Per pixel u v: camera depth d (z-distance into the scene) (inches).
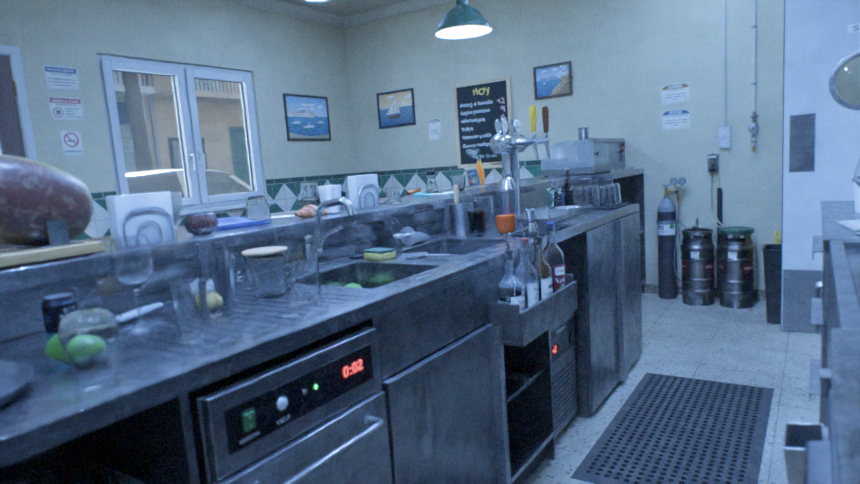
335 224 77.01
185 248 58.70
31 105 149.14
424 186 237.41
